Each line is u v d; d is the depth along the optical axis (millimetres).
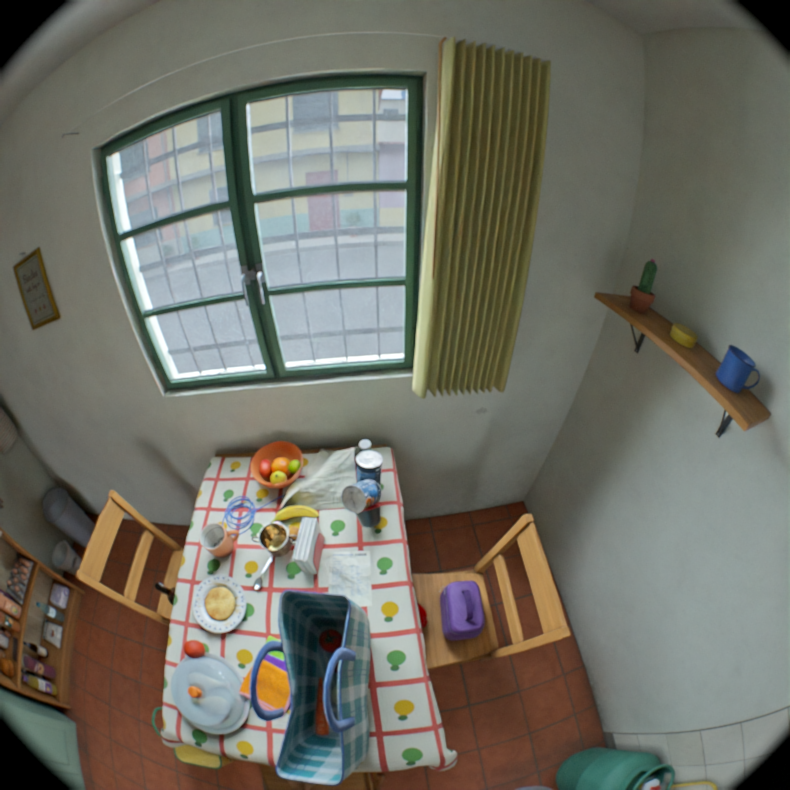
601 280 917
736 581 388
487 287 816
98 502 1381
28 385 762
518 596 1343
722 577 443
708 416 586
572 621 1168
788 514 278
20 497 828
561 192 718
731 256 431
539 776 528
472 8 345
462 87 449
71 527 1120
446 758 388
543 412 1305
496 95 474
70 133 283
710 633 405
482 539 1630
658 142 522
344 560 845
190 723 359
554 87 503
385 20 373
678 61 253
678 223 580
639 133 563
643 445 861
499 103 479
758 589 301
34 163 275
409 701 520
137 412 996
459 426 1279
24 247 436
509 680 990
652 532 779
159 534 973
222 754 313
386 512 981
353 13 348
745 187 304
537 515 1637
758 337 398
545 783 482
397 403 1152
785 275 277
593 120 559
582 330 1047
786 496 296
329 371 1053
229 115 497
